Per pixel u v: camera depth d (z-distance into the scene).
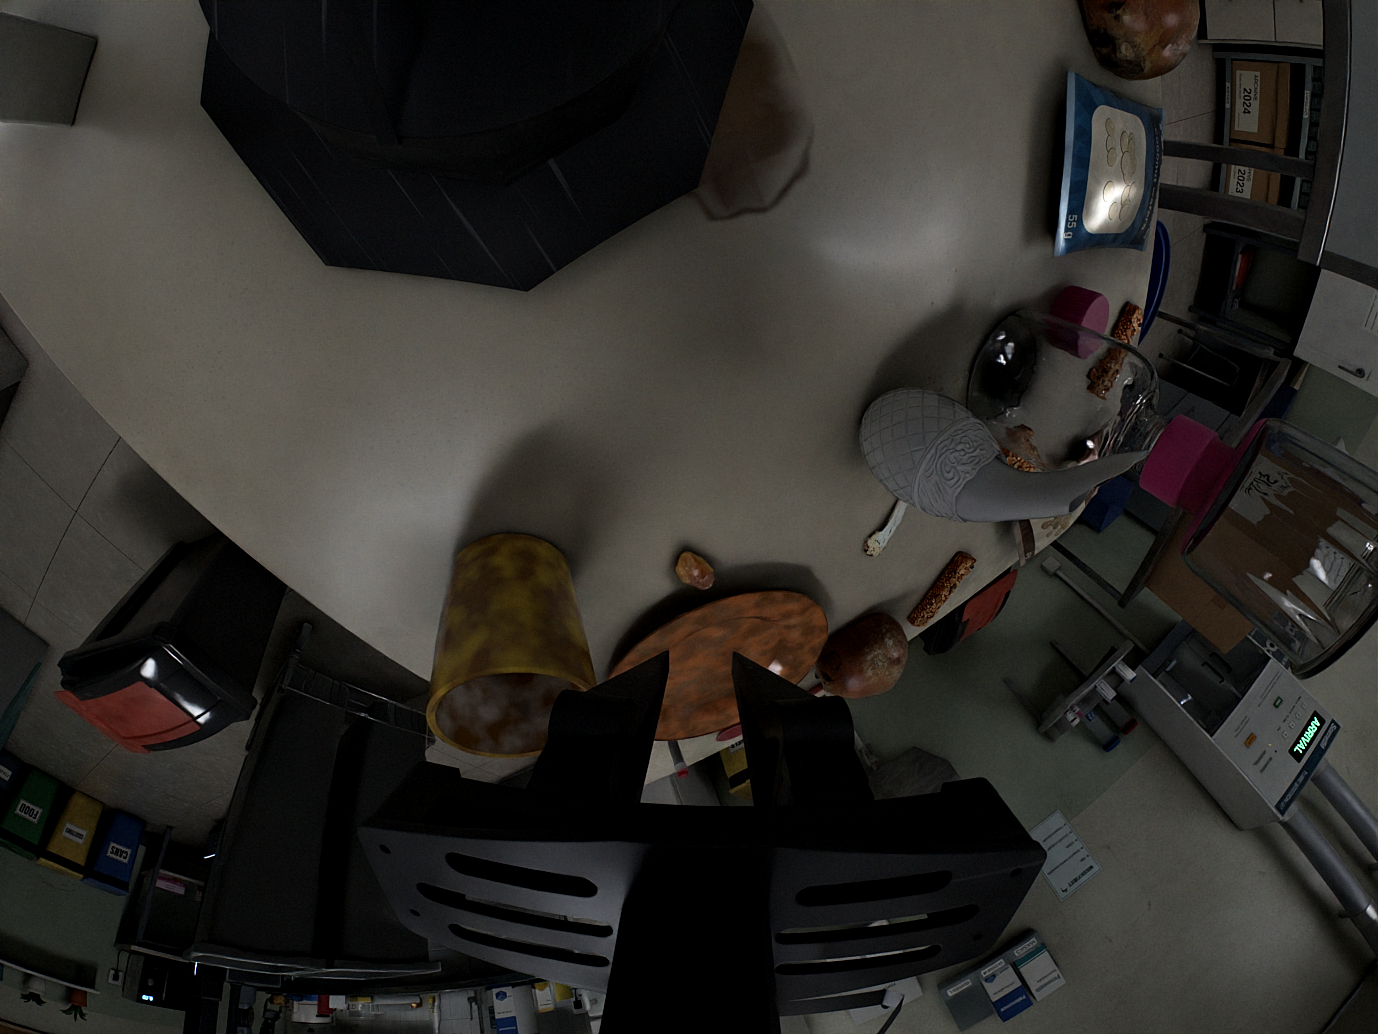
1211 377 1.384
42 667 0.744
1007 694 1.595
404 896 0.072
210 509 0.168
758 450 0.254
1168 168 0.960
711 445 0.243
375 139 0.076
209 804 1.437
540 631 0.181
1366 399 0.750
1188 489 0.152
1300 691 0.696
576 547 0.255
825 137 0.162
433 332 0.167
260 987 1.165
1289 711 0.696
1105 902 0.868
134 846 1.253
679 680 0.362
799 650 0.374
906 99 0.156
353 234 0.127
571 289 0.176
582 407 0.208
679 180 0.153
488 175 0.112
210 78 0.075
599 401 0.209
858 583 0.370
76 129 0.059
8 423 0.438
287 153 0.102
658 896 0.064
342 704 1.027
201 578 0.621
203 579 0.623
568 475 0.227
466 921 0.071
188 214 0.102
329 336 0.152
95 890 0.954
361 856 0.762
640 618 0.307
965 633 1.192
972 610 1.109
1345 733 0.562
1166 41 0.102
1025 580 1.888
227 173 0.101
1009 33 0.137
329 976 0.687
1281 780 0.602
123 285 0.102
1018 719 1.501
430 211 0.133
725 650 0.355
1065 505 0.142
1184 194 0.338
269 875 0.566
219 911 0.442
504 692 0.226
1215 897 0.627
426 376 0.176
